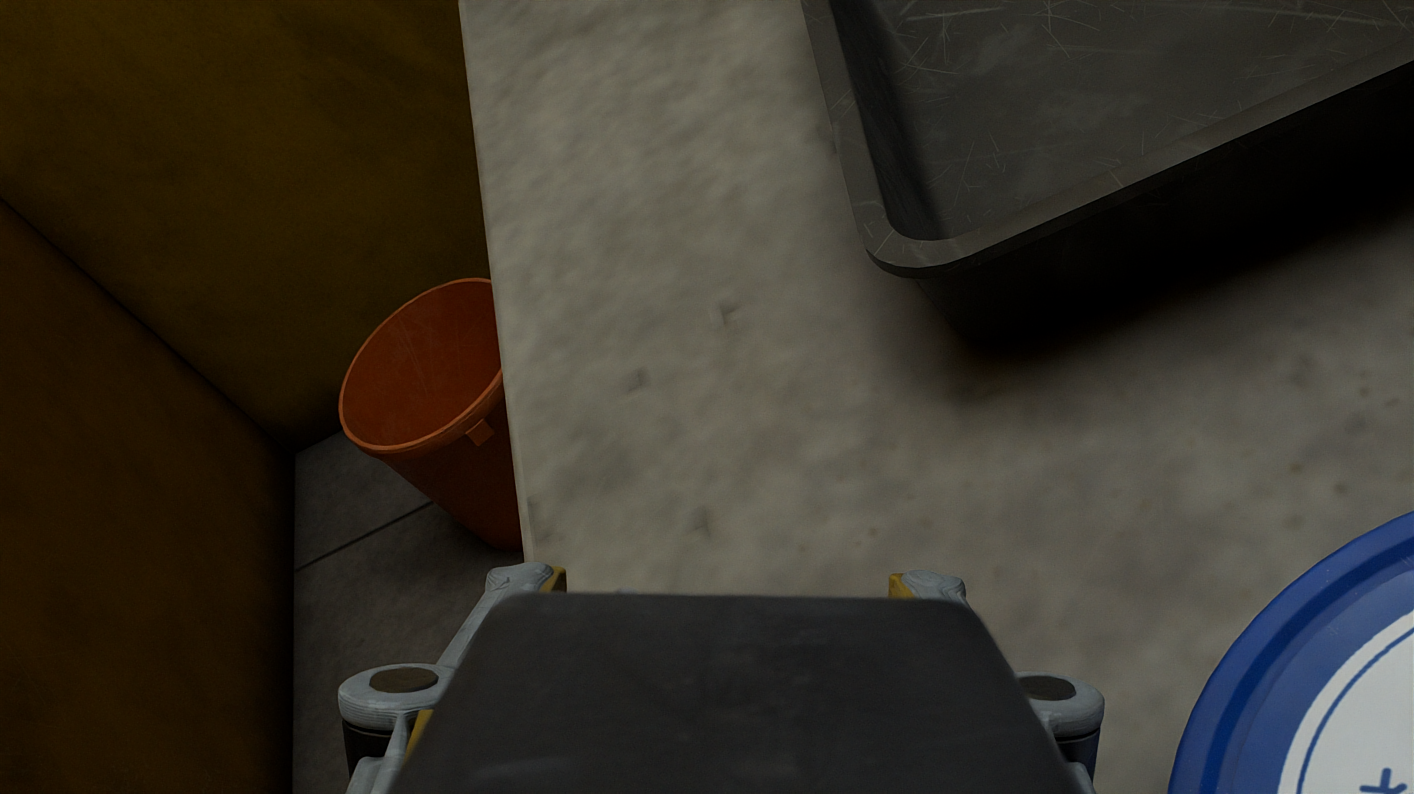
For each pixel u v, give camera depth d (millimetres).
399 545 1816
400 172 1665
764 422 393
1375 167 326
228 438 1864
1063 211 311
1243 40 377
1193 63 381
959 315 353
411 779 53
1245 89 369
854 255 409
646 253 452
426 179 1680
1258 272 344
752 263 427
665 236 452
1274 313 336
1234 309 342
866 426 375
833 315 401
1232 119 303
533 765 54
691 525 386
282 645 1795
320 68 1537
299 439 1987
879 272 401
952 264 320
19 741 1301
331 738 1699
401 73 1561
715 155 461
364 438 1581
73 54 1469
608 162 485
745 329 414
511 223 493
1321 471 311
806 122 449
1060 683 175
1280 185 325
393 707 160
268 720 1701
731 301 423
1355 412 314
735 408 400
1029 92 404
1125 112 384
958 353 374
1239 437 324
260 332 1817
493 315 1626
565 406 433
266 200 1659
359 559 1838
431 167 1668
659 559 385
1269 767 189
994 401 361
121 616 1511
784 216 431
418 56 1549
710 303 427
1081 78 398
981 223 387
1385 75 291
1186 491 323
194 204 1644
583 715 60
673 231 451
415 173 1670
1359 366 319
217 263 1717
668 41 505
